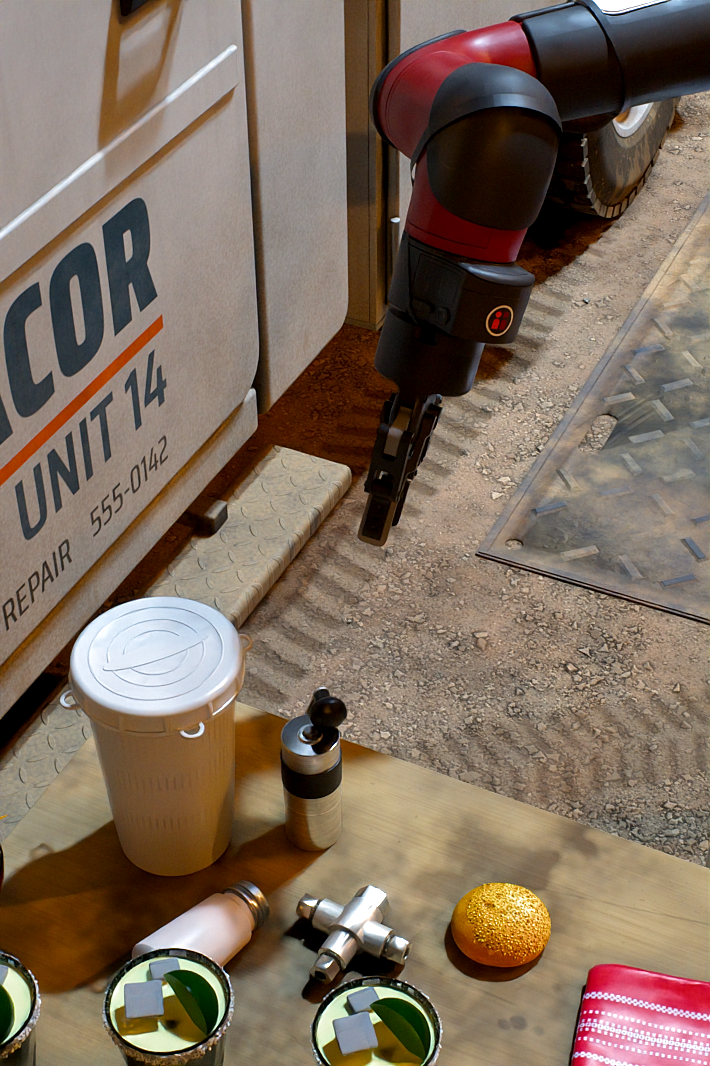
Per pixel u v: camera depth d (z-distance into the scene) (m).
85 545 2.017
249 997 1.341
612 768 2.588
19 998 1.231
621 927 1.389
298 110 2.206
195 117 1.962
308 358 2.449
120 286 1.926
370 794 1.497
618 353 3.401
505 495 3.077
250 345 2.268
